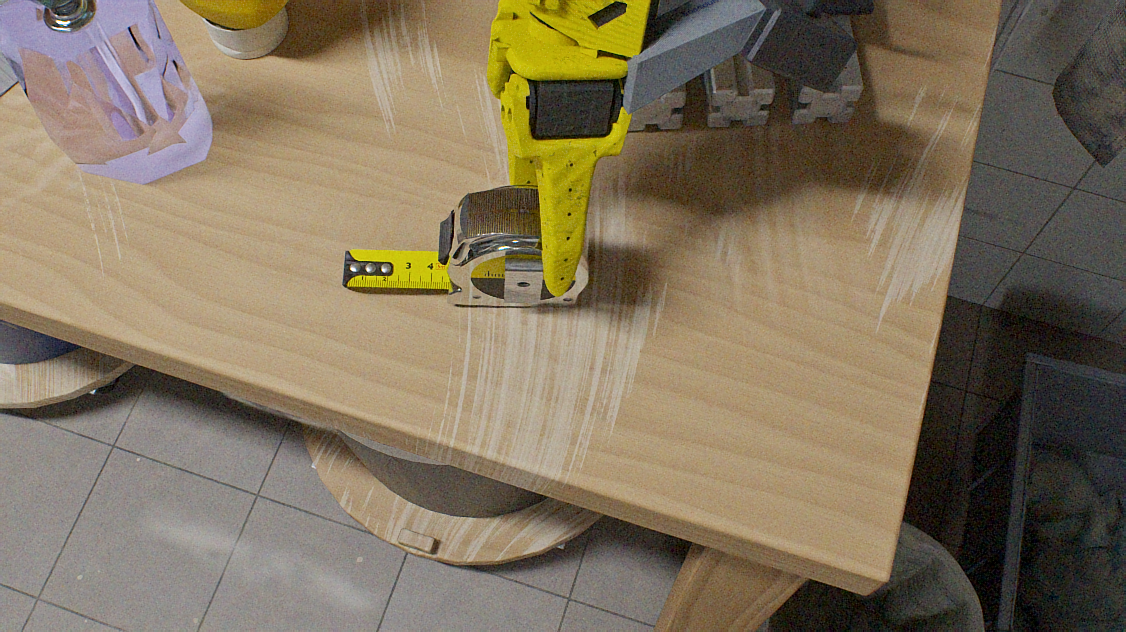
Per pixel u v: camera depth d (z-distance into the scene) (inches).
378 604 50.73
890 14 22.81
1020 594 49.62
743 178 21.18
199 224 20.87
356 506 49.25
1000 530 46.46
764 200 20.97
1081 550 49.83
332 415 19.73
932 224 20.72
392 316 20.03
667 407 19.26
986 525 48.62
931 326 19.85
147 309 20.14
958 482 52.85
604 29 16.13
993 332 56.11
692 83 22.11
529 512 49.07
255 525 52.32
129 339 19.91
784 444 18.95
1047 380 47.87
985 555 47.70
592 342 19.78
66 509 52.71
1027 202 47.89
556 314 20.02
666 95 20.58
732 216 20.83
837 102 20.97
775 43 16.04
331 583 51.15
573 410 19.25
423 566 51.45
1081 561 50.05
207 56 22.53
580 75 16.22
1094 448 52.72
